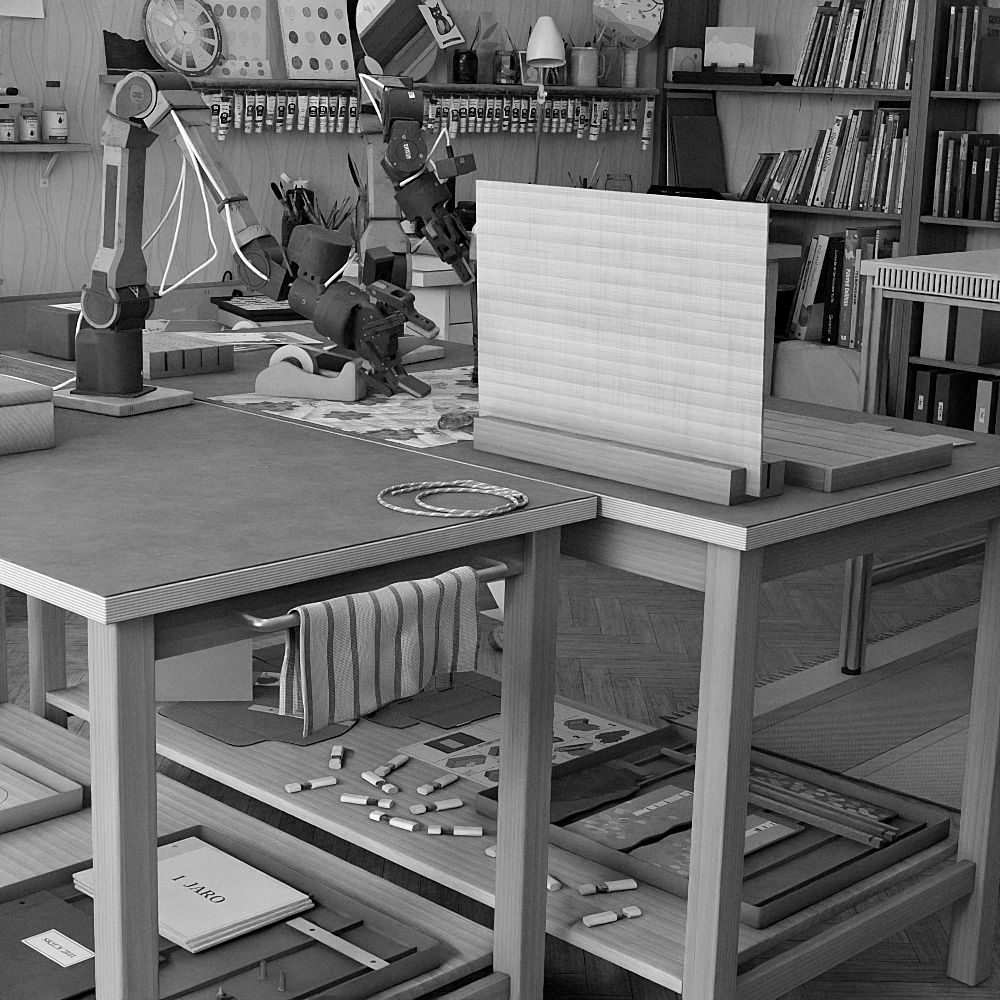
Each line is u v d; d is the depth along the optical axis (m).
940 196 5.536
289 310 4.484
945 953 2.676
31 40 4.547
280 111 4.974
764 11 6.195
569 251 2.172
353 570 1.834
